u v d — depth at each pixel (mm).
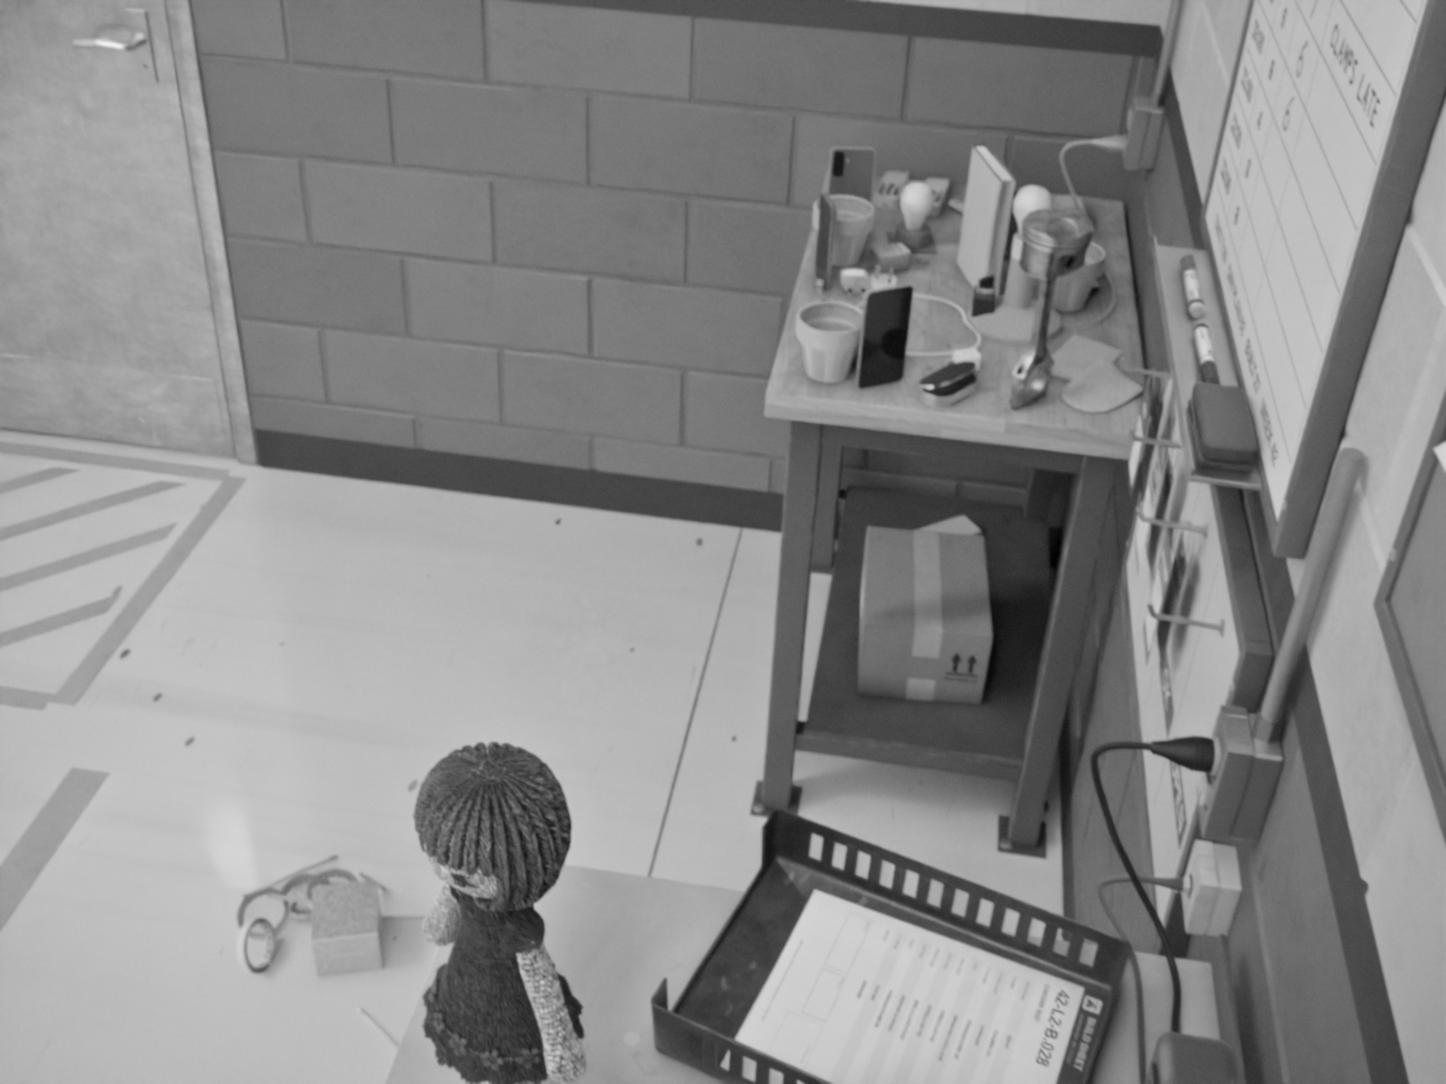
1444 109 1147
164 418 3676
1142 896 1440
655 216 3171
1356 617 1209
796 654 2615
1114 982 1396
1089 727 2607
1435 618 966
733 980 1395
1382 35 1246
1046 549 3187
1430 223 1147
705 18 2935
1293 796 1323
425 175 3207
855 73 2945
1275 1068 1277
